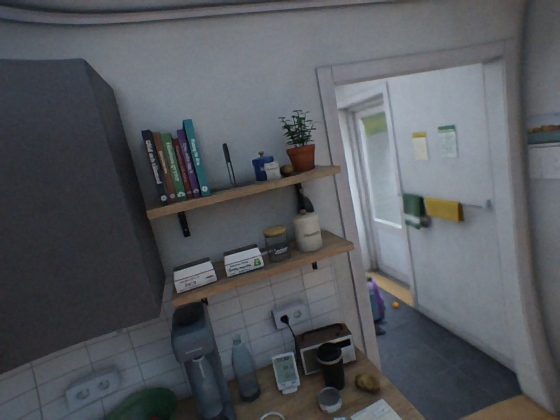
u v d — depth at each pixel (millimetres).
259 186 1074
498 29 1622
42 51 1065
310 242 1196
